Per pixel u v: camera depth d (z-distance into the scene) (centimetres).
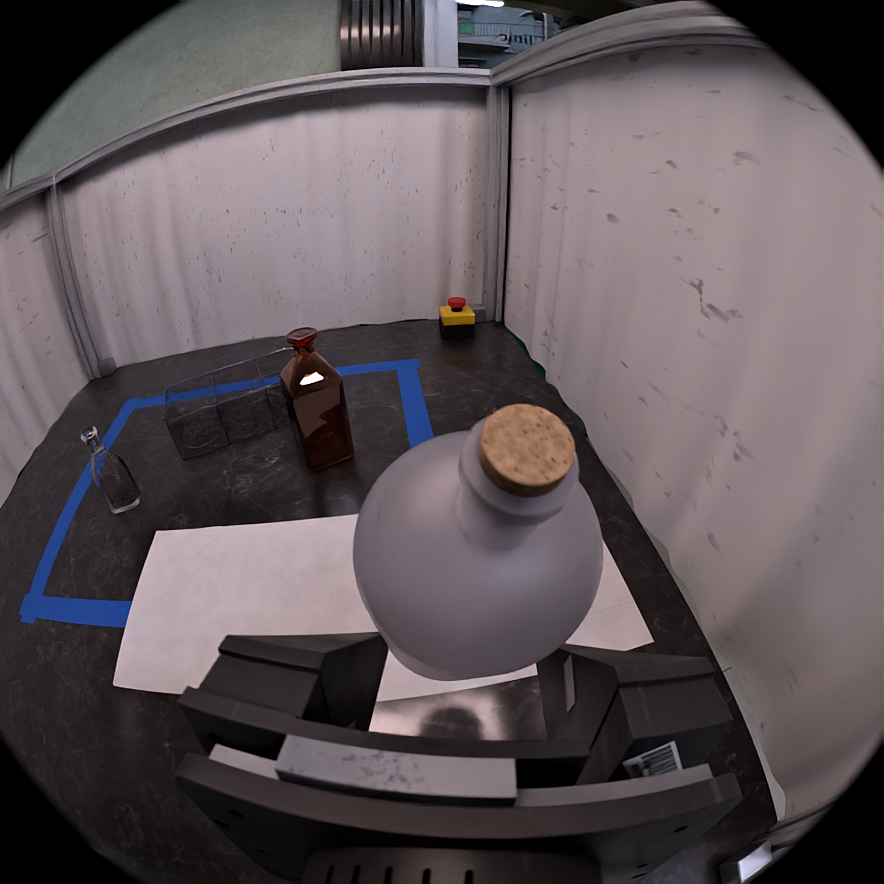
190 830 21.7
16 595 37.0
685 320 38.1
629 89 34.0
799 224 20.5
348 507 53.1
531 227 74.3
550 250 67.9
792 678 25.0
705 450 38.2
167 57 63.6
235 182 72.2
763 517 30.2
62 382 75.6
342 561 46.4
